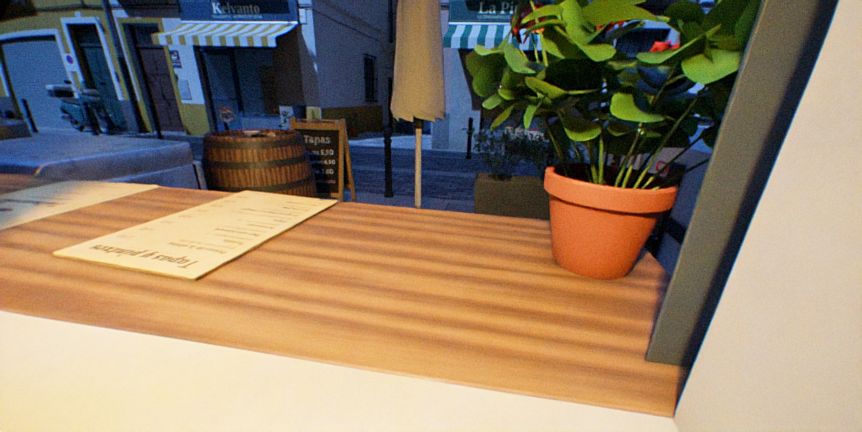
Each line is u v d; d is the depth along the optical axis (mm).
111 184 700
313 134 3370
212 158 1868
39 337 274
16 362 248
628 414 227
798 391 140
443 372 257
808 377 136
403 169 5741
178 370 247
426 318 319
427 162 6407
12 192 626
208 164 1883
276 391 234
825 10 179
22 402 217
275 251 438
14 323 289
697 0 268
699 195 223
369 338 289
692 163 1228
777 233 157
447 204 3955
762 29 186
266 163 1904
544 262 439
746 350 169
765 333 158
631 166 353
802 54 187
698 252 236
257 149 1875
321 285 365
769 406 153
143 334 282
